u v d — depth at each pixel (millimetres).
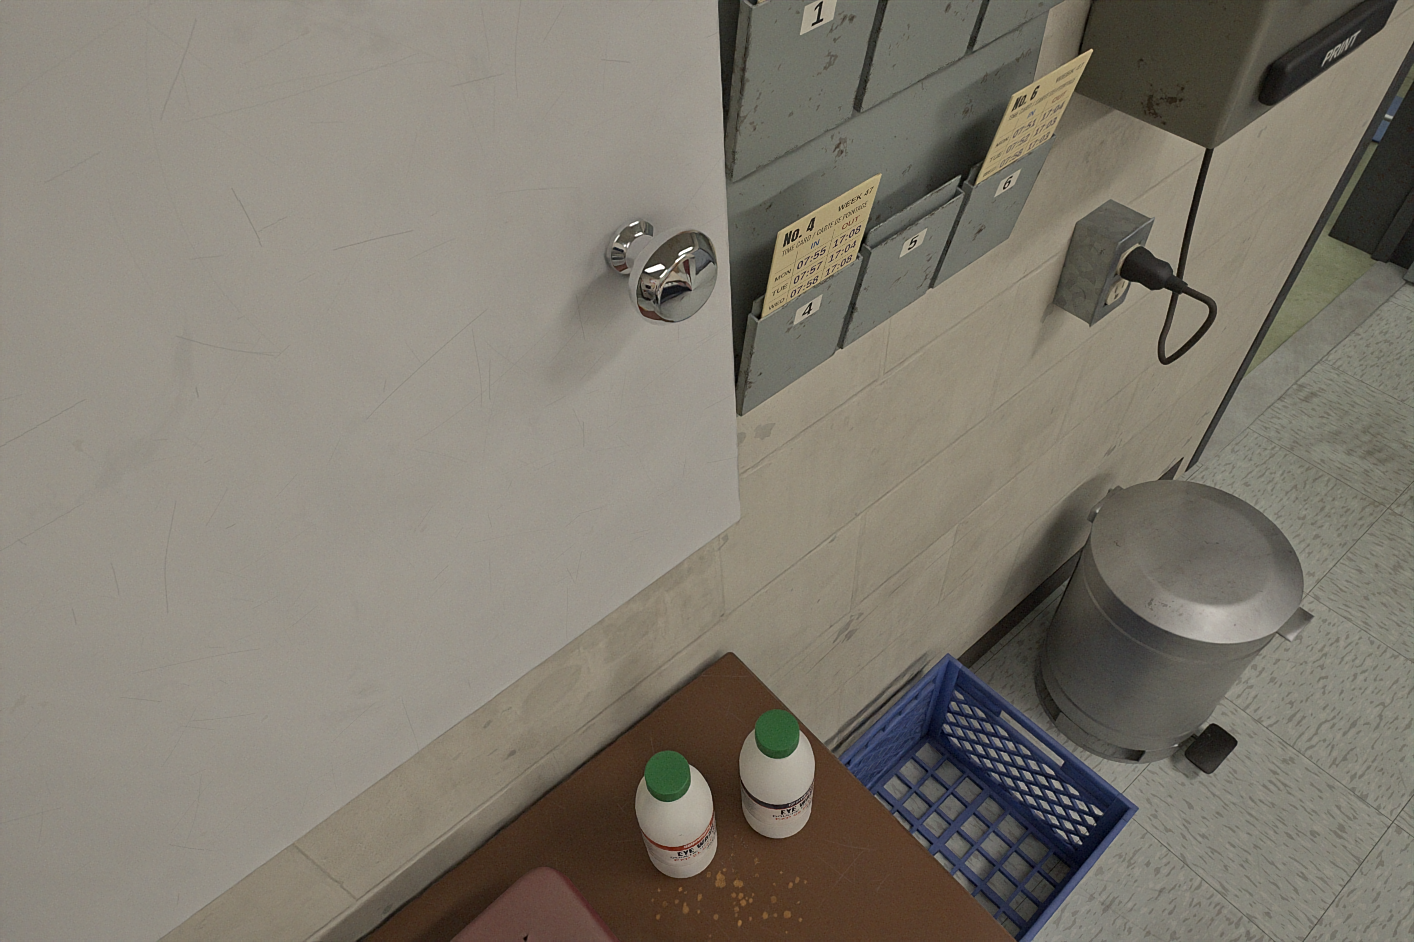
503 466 349
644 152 306
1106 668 1476
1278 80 680
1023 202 782
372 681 372
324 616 333
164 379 245
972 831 1580
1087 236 940
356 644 353
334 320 267
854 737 1525
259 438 273
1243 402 2140
